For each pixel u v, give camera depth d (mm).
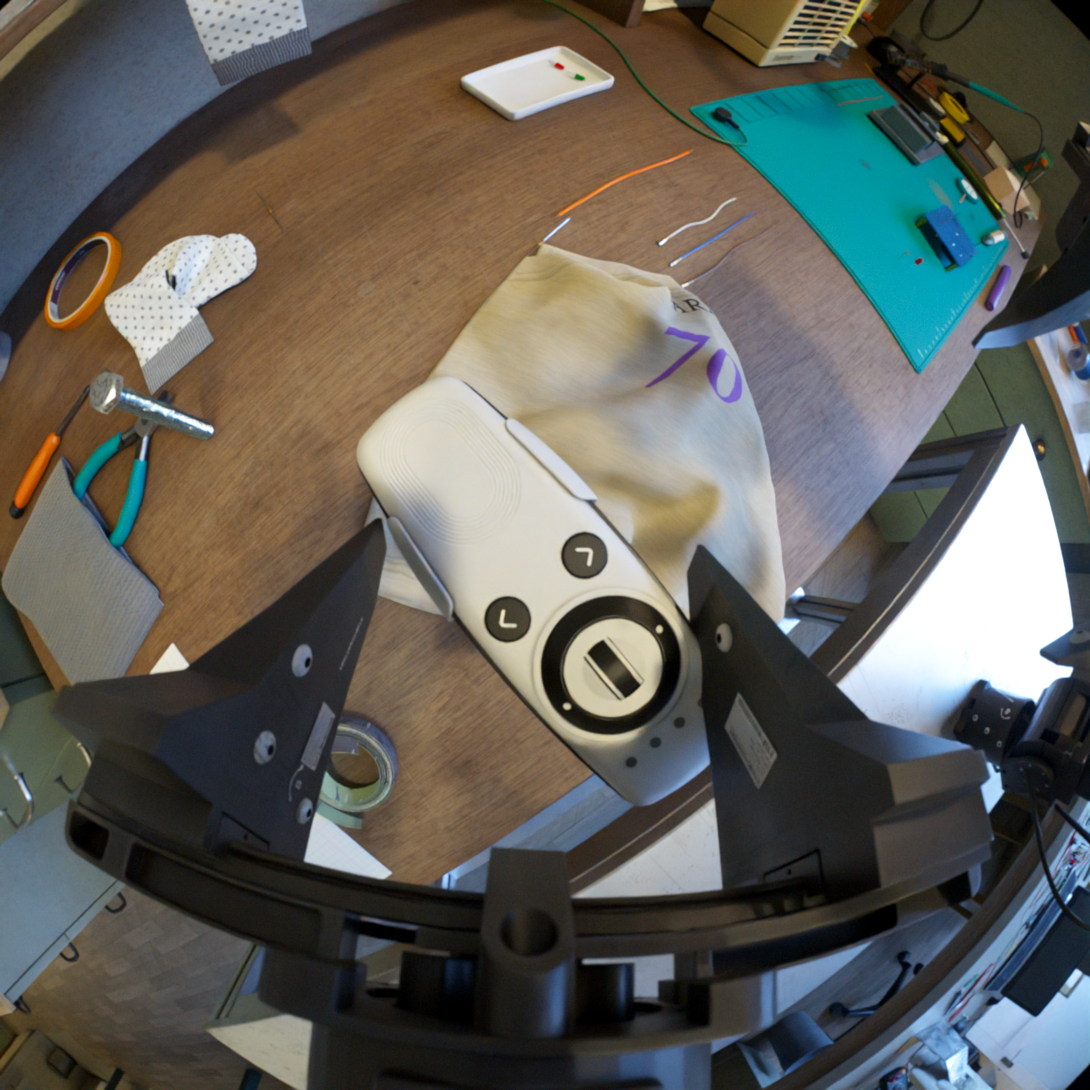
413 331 272
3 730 223
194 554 262
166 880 54
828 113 295
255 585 267
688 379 262
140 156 242
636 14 258
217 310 259
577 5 273
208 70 221
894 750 55
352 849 272
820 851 59
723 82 286
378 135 265
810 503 294
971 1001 398
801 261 292
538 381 271
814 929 56
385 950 294
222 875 55
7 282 225
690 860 261
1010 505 283
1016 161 335
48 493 237
